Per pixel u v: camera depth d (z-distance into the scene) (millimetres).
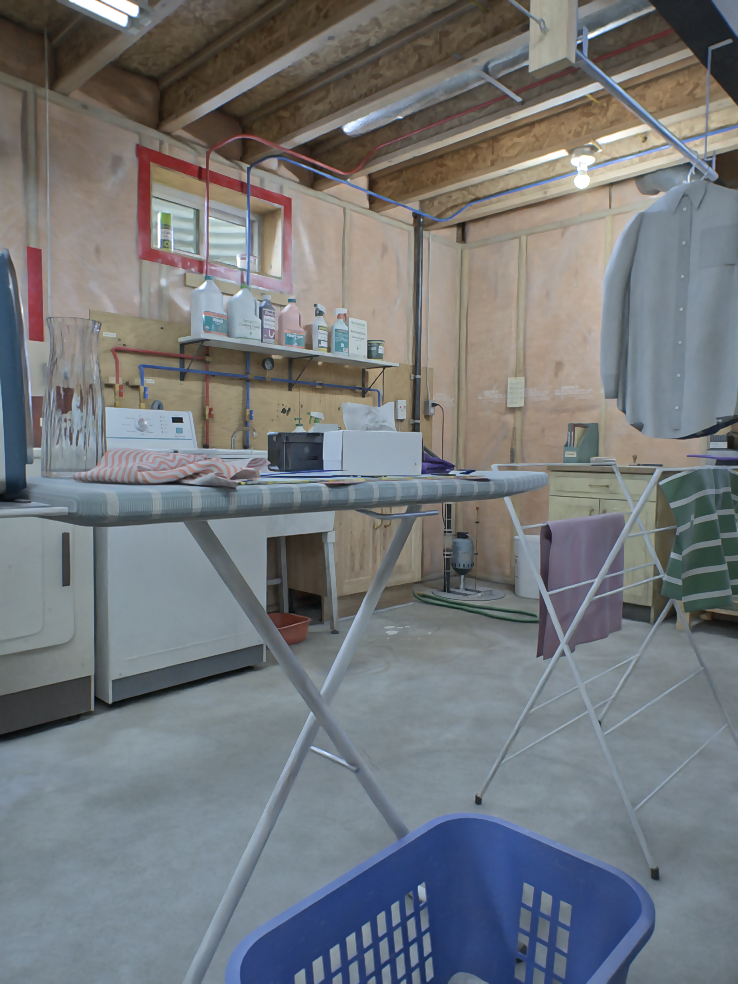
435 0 2673
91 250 3079
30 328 2912
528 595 4393
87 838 1634
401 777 1960
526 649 3251
